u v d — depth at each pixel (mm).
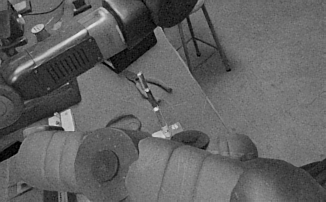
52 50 448
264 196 56
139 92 803
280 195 55
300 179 58
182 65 821
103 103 816
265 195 56
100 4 1173
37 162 78
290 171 59
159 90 786
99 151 71
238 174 61
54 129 85
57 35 476
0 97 428
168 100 754
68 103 836
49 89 463
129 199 68
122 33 485
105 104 811
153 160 66
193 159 64
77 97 832
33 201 515
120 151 69
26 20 1254
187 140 111
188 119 698
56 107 832
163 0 466
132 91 813
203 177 62
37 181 79
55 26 1160
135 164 67
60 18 1185
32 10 1297
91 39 464
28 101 796
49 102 815
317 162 1184
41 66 443
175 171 64
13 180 556
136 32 495
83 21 485
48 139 80
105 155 70
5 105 436
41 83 454
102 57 485
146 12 480
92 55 475
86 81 898
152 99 463
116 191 68
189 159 65
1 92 427
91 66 484
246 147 108
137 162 67
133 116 745
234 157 107
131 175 67
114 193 68
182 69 811
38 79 449
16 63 446
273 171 59
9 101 436
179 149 66
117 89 836
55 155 76
